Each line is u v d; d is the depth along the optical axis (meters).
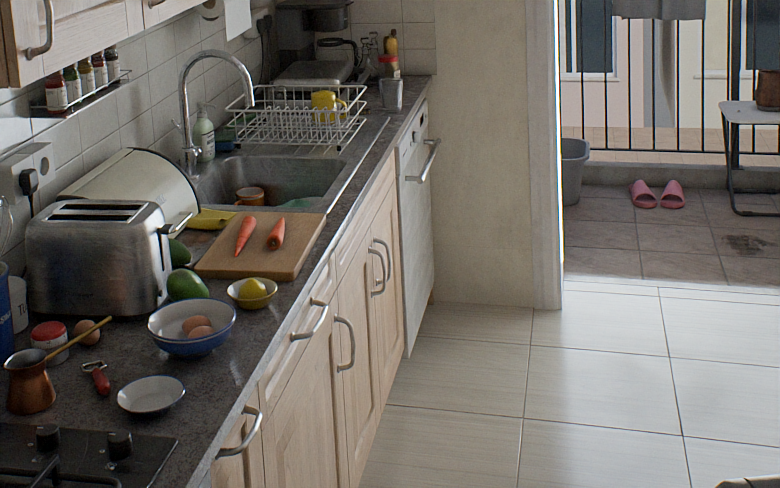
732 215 4.622
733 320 3.682
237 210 2.503
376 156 2.859
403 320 3.297
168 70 2.882
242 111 2.977
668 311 3.769
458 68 3.747
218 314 1.883
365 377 2.740
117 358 1.827
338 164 2.859
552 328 3.685
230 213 2.473
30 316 2.018
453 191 3.845
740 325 3.645
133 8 1.905
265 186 2.929
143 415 1.615
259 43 3.682
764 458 2.915
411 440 3.070
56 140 2.277
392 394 3.319
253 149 3.007
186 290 1.963
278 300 2.007
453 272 3.908
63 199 2.192
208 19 2.946
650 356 3.466
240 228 2.274
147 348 1.855
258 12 3.537
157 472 1.485
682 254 4.244
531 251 3.809
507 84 3.710
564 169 4.758
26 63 1.544
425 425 3.140
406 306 3.288
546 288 3.807
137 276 1.941
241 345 1.841
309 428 2.198
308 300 2.211
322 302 2.207
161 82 2.834
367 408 2.758
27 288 2.148
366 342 2.759
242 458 1.802
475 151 3.791
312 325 2.228
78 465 1.515
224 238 2.281
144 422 1.622
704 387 3.271
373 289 2.851
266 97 3.600
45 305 1.986
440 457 2.981
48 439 1.550
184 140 2.752
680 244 4.341
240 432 1.792
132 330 1.927
